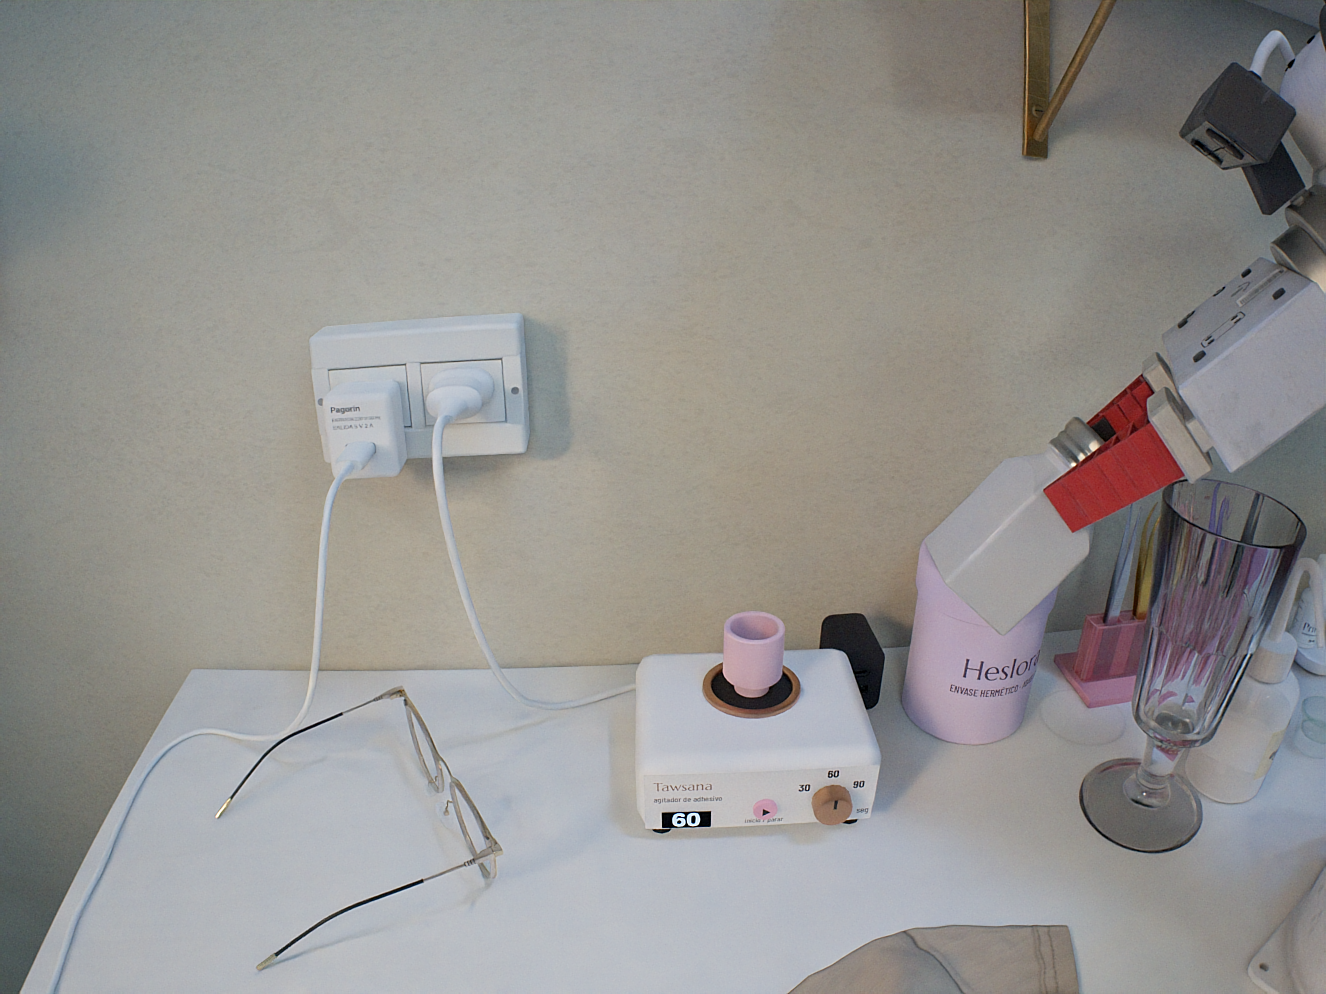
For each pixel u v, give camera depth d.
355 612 0.535
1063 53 0.424
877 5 0.411
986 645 0.446
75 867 0.624
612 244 0.457
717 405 0.499
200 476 0.488
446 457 0.498
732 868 0.399
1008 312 0.489
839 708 0.431
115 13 0.366
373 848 0.403
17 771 0.575
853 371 0.497
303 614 0.533
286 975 0.323
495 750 0.480
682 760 0.400
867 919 0.365
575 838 0.418
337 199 0.432
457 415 0.408
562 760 0.474
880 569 0.553
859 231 0.464
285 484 0.496
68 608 0.517
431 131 0.423
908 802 0.436
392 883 0.383
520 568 0.531
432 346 0.441
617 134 0.433
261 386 0.470
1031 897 0.367
